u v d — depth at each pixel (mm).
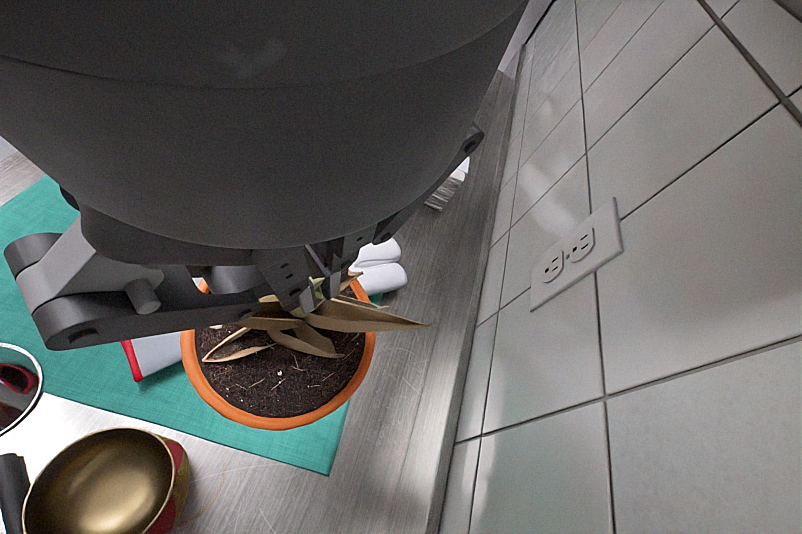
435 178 59
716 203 233
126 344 385
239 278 125
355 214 51
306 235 51
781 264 182
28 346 376
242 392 198
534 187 534
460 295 562
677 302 226
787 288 174
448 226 725
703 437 178
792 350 161
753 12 283
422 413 482
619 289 277
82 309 78
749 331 181
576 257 339
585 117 481
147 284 89
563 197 434
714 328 198
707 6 348
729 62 282
